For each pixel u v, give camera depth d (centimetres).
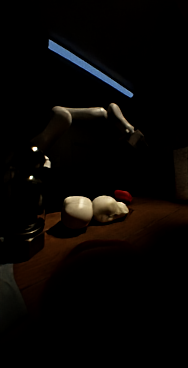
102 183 291.1
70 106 204.2
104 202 26.8
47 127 42.8
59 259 15.0
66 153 229.7
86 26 93.7
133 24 93.1
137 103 203.9
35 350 6.3
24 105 186.4
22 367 5.6
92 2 78.6
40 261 14.7
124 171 327.8
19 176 16.0
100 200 27.5
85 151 264.7
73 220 20.9
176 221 26.0
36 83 150.6
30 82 148.2
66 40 103.6
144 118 256.8
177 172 45.5
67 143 231.4
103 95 181.0
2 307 8.8
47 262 14.5
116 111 53.8
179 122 194.4
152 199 55.8
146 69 137.8
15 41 100.4
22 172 16.3
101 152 290.6
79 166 254.4
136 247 16.9
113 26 94.4
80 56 119.6
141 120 265.4
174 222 25.5
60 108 41.5
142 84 161.3
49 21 88.4
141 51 116.4
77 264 5.6
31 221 16.6
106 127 294.4
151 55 120.6
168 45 110.2
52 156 212.8
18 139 180.9
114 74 143.9
